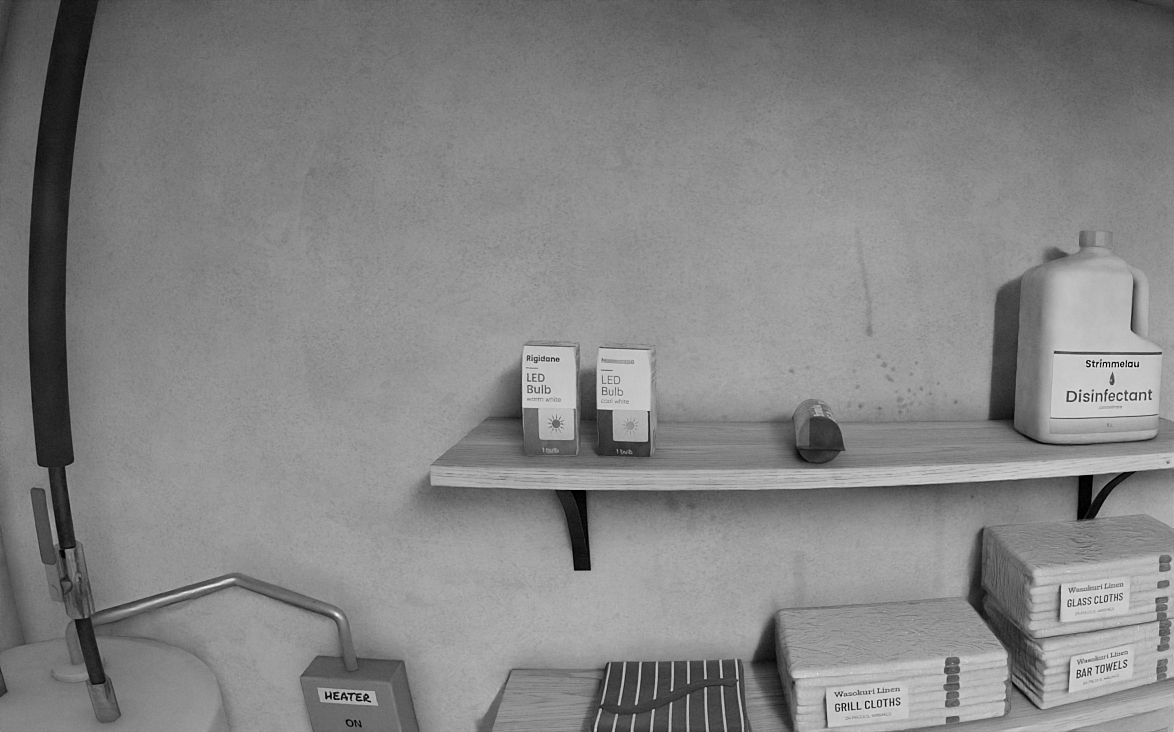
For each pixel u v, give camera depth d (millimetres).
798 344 1048
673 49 945
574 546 886
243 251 665
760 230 1017
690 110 962
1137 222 1299
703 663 926
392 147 768
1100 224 1266
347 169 738
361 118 743
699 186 974
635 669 874
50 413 366
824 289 1063
